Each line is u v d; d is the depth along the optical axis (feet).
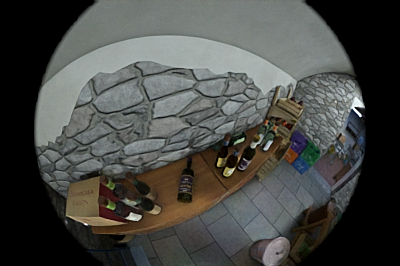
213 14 0.605
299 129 5.050
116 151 1.260
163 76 1.093
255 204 3.645
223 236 2.569
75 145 0.724
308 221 1.483
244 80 1.825
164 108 1.360
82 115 0.685
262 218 2.966
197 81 1.372
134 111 1.139
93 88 0.655
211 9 0.532
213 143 2.539
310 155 3.804
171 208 1.319
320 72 2.224
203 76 1.368
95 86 0.662
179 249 2.038
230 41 1.115
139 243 1.862
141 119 1.257
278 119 3.835
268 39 1.025
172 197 1.486
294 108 2.458
